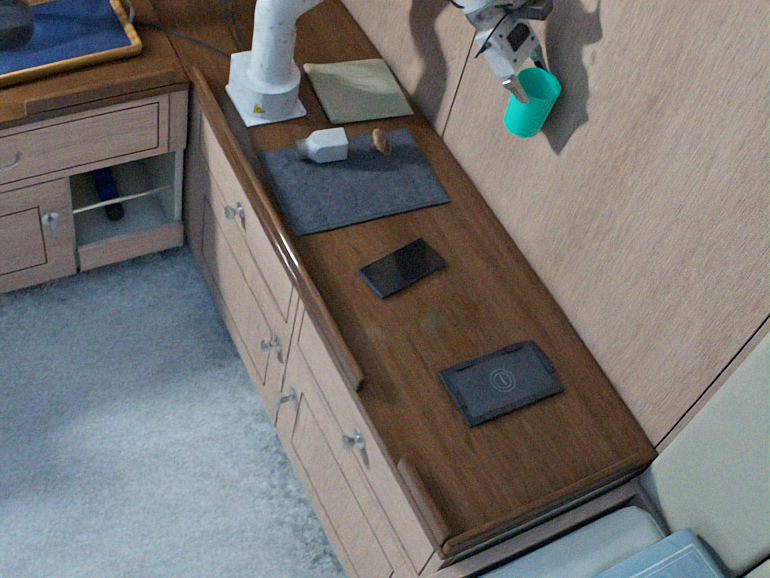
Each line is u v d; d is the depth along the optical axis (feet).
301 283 5.038
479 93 5.523
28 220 6.275
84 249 6.826
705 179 4.041
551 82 4.795
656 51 4.089
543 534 4.589
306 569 6.182
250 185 5.395
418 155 5.897
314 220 5.391
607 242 4.815
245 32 6.378
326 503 5.870
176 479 6.403
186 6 6.451
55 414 6.513
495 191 5.666
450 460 4.602
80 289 7.223
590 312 5.115
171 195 7.032
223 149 5.700
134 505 6.216
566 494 4.475
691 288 4.318
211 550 6.131
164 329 7.151
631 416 4.974
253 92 5.664
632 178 4.496
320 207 5.462
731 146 3.841
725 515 4.231
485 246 5.540
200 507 6.310
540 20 4.354
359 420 4.904
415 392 4.813
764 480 3.932
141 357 6.956
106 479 6.291
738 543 4.186
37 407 6.516
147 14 6.319
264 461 6.628
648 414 4.869
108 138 6.049
